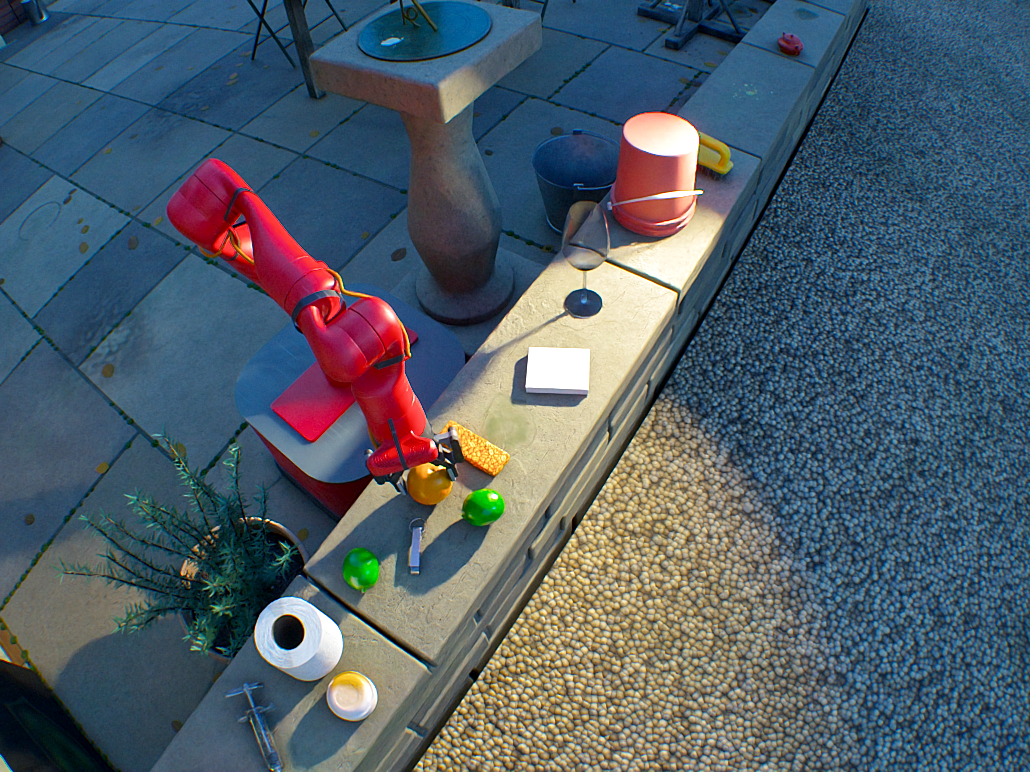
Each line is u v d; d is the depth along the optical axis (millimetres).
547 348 1156
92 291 2131
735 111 1572
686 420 1609
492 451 1052
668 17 2925
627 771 1175
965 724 1134
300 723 841
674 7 3064
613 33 2890
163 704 1347
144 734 1301
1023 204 2050
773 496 1484
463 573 961
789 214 2002
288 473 1617
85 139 2778
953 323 1738
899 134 2269
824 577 1367
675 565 1411
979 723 1129
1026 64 2741
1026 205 2047
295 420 1410
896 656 1247
